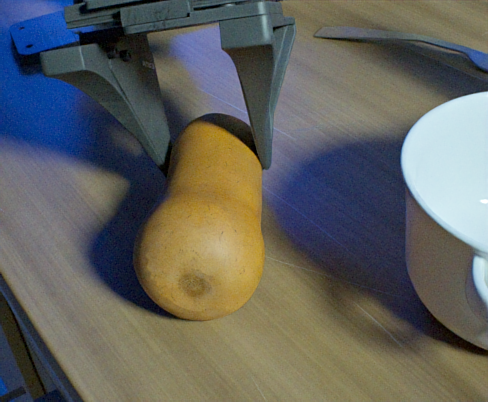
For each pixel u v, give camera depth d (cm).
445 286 30.3
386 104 48.7
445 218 37.6
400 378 31.4
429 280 31.3
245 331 34.3
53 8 66.0
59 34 58.7
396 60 53.4
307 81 51.7
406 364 31.9
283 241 38.9
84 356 33.7
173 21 29.9
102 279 37.7
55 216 42.0
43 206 42.8
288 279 36.7
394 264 37.0
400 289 35.6
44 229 41.1
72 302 36.5
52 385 68.8
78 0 31.9
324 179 42.8
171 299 32.6
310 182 42.7
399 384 31.1
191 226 31.7
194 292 32.4
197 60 55.4
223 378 32.2
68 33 58.7
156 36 59.2
